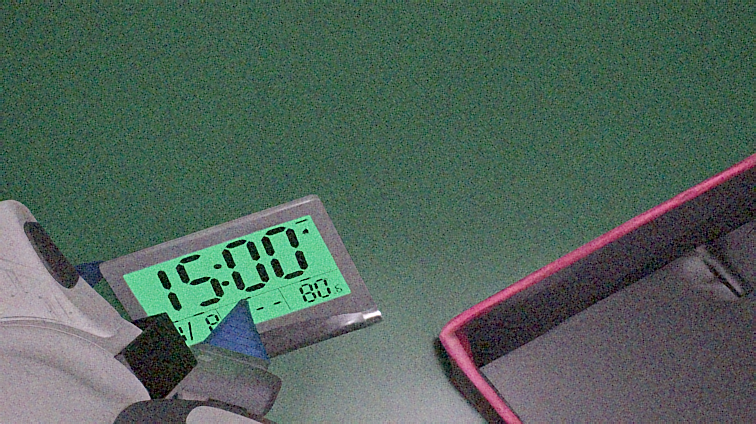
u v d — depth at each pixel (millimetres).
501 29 949
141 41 956
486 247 926
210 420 570
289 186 937
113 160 943
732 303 904
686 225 707
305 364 917
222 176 939
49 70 955
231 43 954
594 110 938
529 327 772
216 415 577
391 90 945
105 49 956
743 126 933
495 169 934
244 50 953
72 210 939
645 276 908
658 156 932
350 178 936
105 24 959
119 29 958
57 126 948
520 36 948
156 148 944
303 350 919
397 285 924
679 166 930
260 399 733
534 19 950
